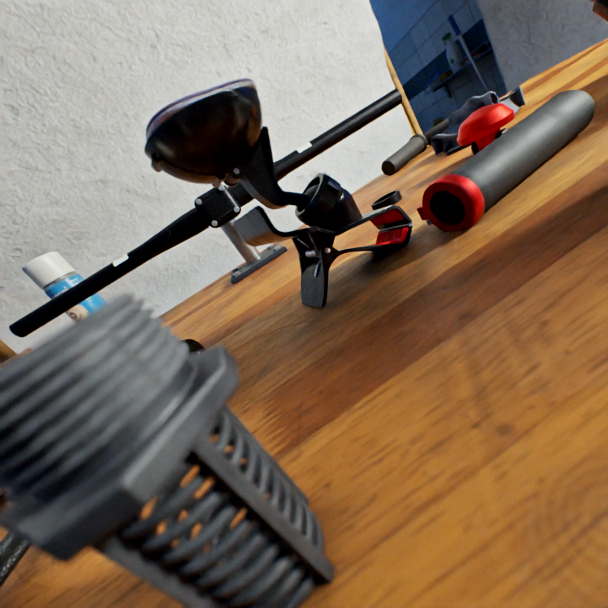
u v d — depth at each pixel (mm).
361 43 870
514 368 85
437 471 72
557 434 65
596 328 82
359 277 211
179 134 145
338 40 844
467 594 52
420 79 2850
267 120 857
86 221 798
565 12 1448
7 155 704
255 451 66
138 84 739
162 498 68
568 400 70
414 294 150
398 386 102
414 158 633
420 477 73
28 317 392
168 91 764
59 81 685
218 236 915
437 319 123
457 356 100
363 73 907
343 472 85
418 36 2602
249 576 57
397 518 68
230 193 408
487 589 51
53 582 110
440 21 2372
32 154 720
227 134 151
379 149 997
